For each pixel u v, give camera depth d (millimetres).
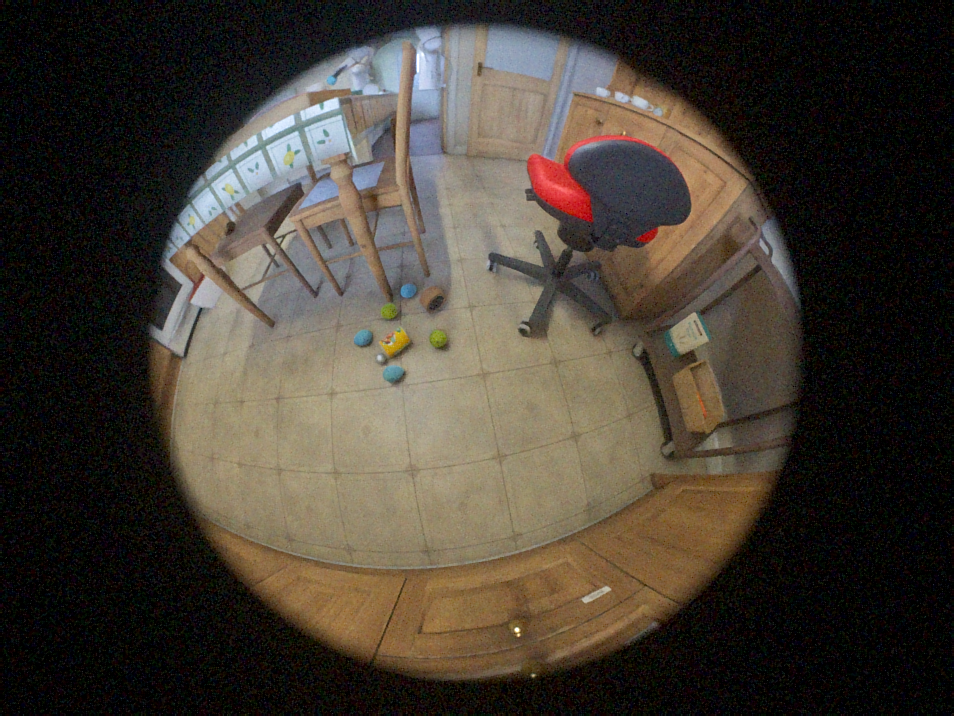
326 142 226
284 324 765
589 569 271
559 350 817
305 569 274
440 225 1087
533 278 963
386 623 167
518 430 683
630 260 745
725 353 571
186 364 573
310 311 803
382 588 281
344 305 826
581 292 827
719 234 344
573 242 620
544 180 435
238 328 729
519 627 148
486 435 669
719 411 527
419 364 749
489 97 1079
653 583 146
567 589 233
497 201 1260
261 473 494
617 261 827
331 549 437
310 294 841
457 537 522
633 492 594
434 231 1060
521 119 1315
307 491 514
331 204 458
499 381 747
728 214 260
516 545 518
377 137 2179
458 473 612
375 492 557
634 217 368
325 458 577
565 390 751
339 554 434
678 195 264
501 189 1358
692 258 477
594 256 981
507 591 272
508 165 1658
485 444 657
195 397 522
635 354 820
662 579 142
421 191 1273
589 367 798
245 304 554
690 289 692
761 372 369
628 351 849
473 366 762
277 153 189
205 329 693
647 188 288
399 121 310
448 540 515
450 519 547
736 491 204
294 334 750
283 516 446
